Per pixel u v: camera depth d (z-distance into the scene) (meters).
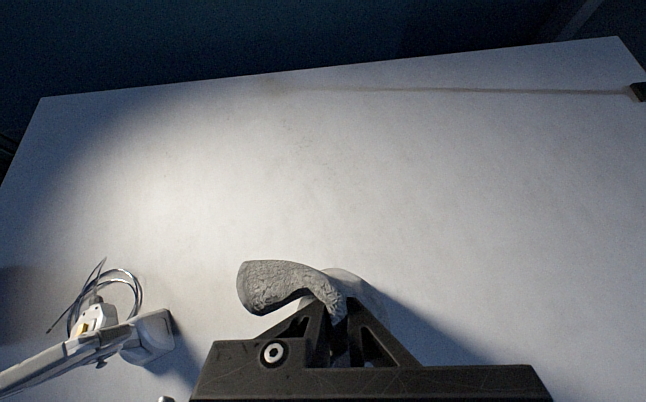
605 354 0.494
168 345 0.533
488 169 0.658
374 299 0.174
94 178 0.734
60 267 0.639
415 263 0.583
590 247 0.570
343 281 0.174
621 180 0.623
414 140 0.707
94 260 0.640
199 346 0.549
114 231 0.666
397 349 0.096
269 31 0.851
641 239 0.569
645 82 0.712
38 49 0.845
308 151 0.718
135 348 0.512
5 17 0.753
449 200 0.634
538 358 0.499
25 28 0.784
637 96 0.708
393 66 0.817
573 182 0.629
